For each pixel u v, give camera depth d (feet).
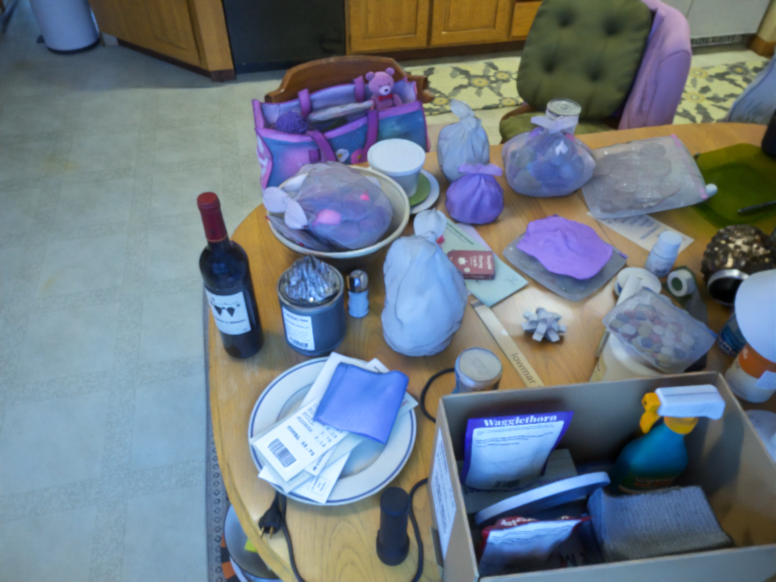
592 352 3.446
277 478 2.791
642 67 6.389
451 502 2.181
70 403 6.087
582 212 4.318
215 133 9.545
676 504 2.163
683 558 1.898
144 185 8.591
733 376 3.199
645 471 2.495
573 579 1.926
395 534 2.403
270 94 5.153
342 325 3.389
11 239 7.769
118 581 4.928
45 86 10.506
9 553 5.069
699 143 4.956
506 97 10.365
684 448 2.455
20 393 6.162
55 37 11.114
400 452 2.924
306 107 5.065
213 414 3.182
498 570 2.160
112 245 7.715
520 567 2.165
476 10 10.611
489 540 1.956
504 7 10.680
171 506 5.366
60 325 6.789
